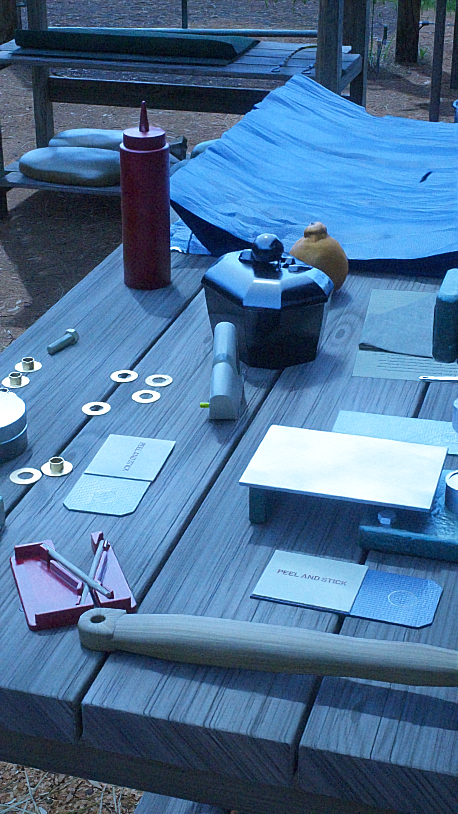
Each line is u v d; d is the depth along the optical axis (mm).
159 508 1048
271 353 1275
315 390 1243
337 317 1407
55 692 841
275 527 1021
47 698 839
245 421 1187
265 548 994
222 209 1577
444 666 807
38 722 850
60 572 949
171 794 934
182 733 818
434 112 5583
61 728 847
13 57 4189
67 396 1234
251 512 1021
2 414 1121
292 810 907
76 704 840
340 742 797
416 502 970
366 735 803
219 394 1144
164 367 1292
